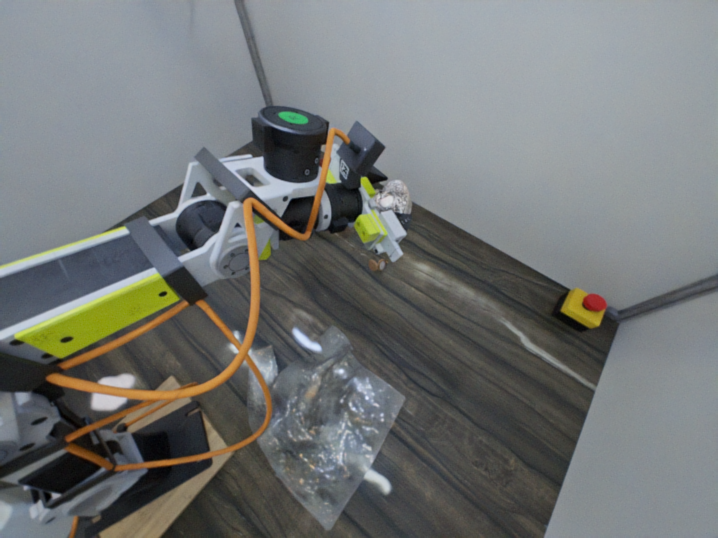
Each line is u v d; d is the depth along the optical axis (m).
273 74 0.798
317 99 0.750
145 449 0.417
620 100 0.366
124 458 0.362
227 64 0.745
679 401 0.373
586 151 0.430
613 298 0.580
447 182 0.655
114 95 0.603
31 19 0.466
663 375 0.420
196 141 0.798
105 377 0.549
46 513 0.293
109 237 0.209
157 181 0.777
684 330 0.439
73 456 0.257
